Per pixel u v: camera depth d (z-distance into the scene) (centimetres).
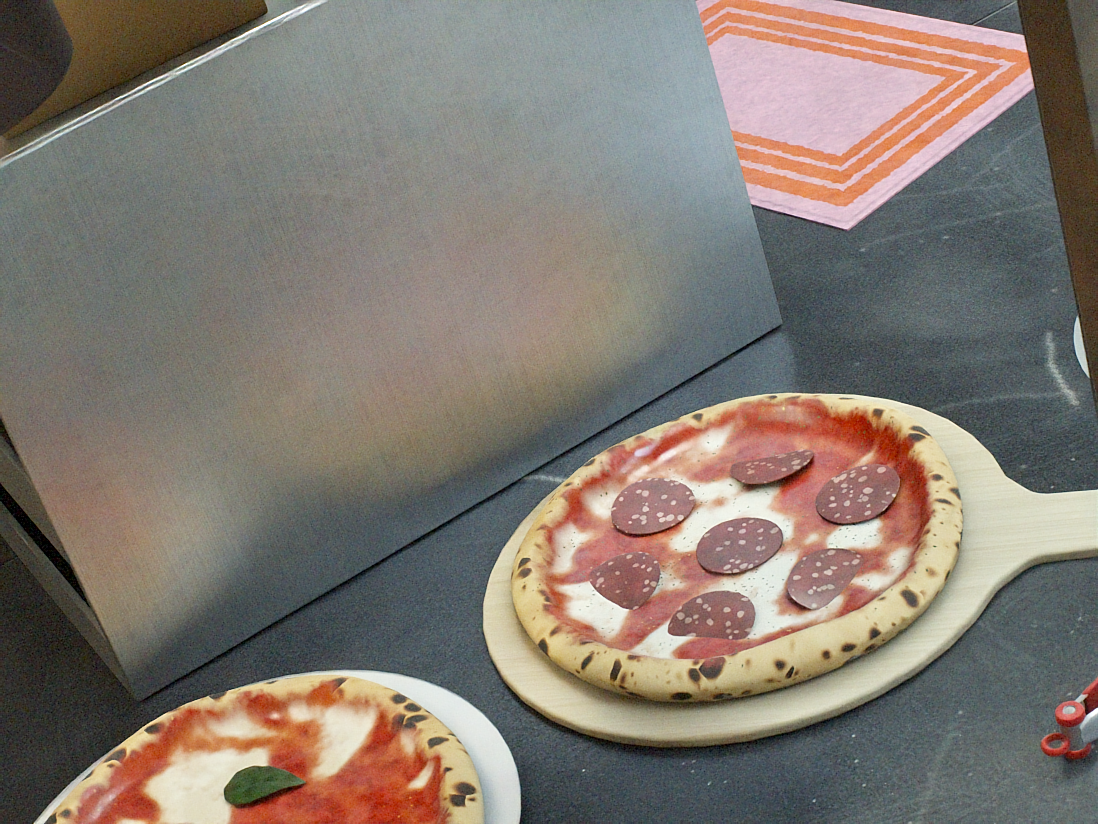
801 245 179.9
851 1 213.9
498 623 149.4
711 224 164.9
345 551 158.5
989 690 132.9
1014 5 204.3
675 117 160.3
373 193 150.4
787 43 209.7
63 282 141.5
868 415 153.0
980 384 158.1
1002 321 163.7
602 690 141.1
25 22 106.9
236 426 151.0
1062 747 124.9
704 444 158.0
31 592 169.2
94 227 141.4
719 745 135.5
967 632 137.6
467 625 151.7
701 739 135.3
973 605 138.0
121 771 145.1
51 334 142.3
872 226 179.4
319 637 155.0
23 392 142.6
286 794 140.6
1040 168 179.7
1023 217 174.4
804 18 213.1
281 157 146.2
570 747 139.0
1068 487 146.2
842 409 154.8
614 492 156.1
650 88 158.4
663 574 147.9
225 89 142.7
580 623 145.2
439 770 136.0
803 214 183.4
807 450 154.4
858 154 189.0
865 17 209.8
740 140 196.5
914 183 183.1
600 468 156.5
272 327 149.9
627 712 138.8
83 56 140.1
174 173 142.9
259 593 156.1
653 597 146.2
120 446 147.2
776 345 169.2
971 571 140.7
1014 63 194.8
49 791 148.9
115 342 144.7
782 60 207.0
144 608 152.0
